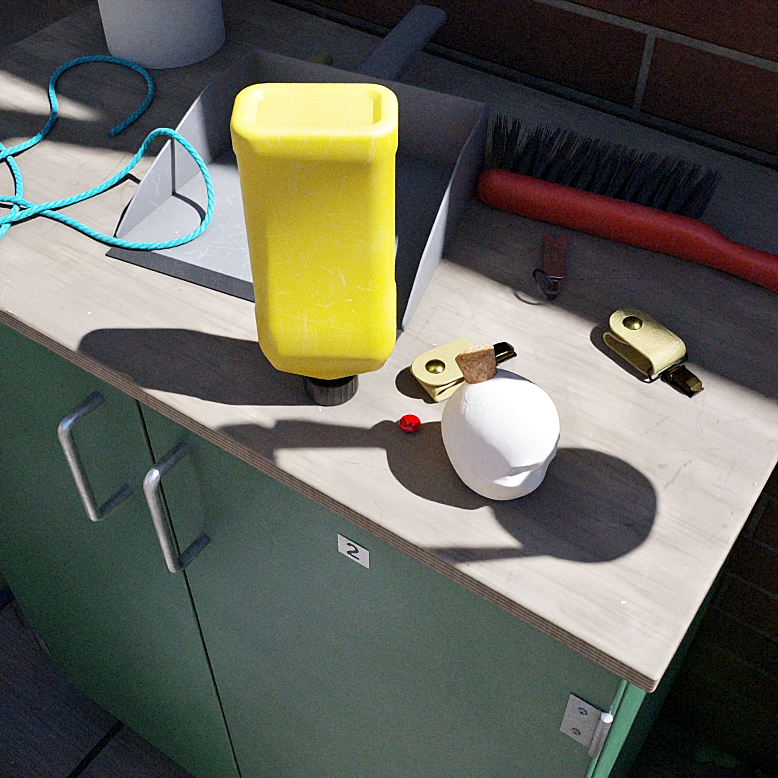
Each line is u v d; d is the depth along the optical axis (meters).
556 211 0.728
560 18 0.836
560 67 0.865
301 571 0.699
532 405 0.521
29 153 0.810
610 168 0.736
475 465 0.540
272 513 0.668
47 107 0.858
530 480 0.554
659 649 0.505
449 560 0.543
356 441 0.600
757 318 0.674
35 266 0.712
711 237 0.688
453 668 0.654
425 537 0.552
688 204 0.724
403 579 0.617
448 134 0.772
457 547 0.548
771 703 1.257
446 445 0.557
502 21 0.871
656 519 0.561
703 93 0.804
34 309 0.681
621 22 0.807
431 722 0.731
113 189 0.776
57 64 0.908
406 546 0.558
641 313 0.654
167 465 0.667
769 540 1.078
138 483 0.775
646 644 0.507
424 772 0.803
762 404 0.621
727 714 1.328
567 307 0.682
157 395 0.627
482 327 0.668
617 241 0.731
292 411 0.617
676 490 0.575
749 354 0.651
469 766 0.741
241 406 0.620
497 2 0.862
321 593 0.702
